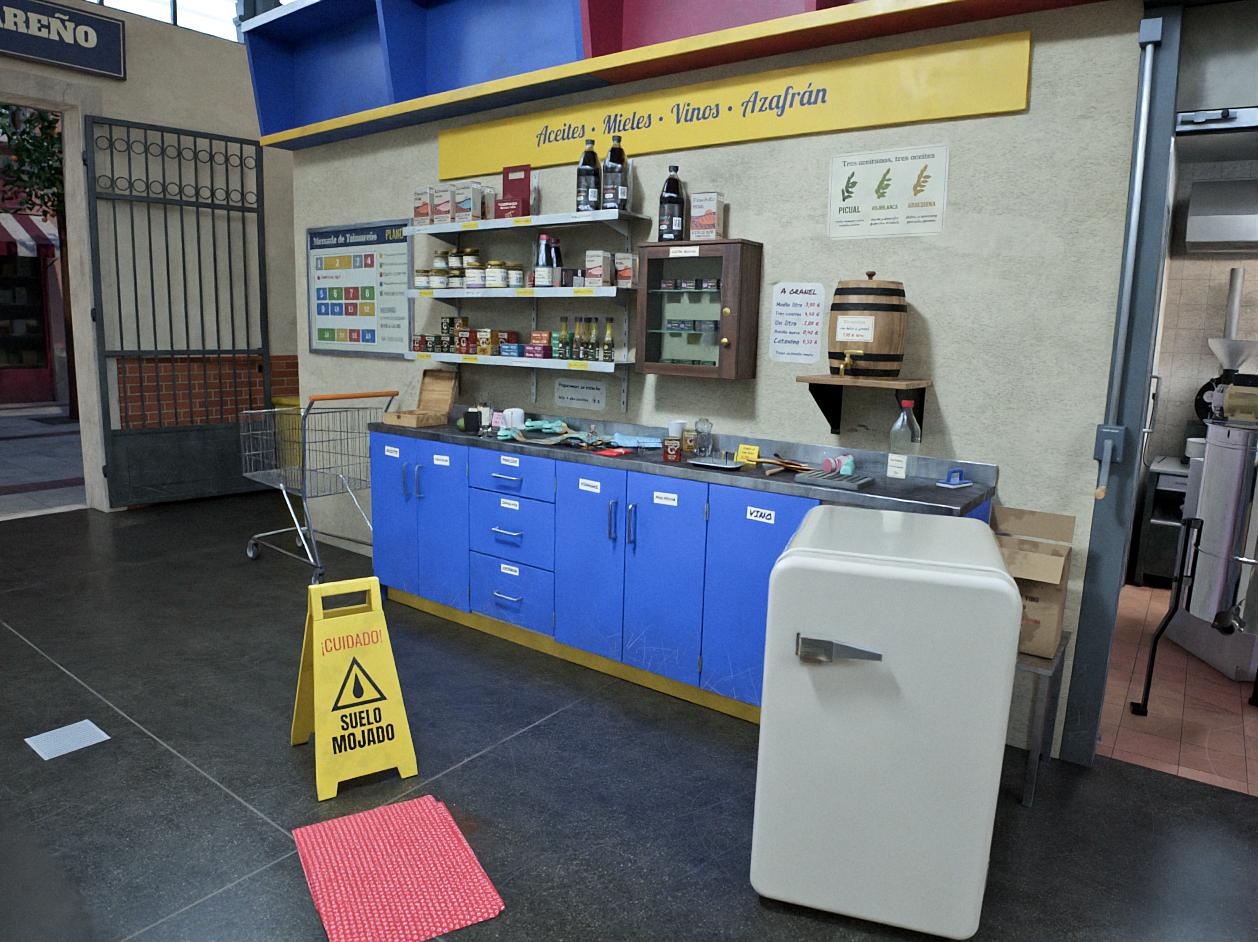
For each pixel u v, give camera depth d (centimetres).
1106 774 255.0
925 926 178.9
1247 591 261.6
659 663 300.8
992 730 167.7
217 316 597.9
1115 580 248.7
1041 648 236.1
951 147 261.7
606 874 204.1
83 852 202.1
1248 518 259.9
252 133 619.1
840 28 264.5
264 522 553.1
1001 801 239.7
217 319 598.2
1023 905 194.0
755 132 299.8
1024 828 226.0
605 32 321.9
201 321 590.4
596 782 246.8
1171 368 490.8
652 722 286.3
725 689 284.8
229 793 232.8
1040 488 258.8
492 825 223.3
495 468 339.7
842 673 176.4
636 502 298.0
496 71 374.1
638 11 325.0
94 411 555.2
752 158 304.2
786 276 302.1
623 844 216.6
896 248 276.8
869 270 283.3
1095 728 256.8
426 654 339.7
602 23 319.8
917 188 269.9
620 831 222.4
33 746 251.9
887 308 257.6
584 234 355.7
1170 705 305.0
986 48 249.5
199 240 581.1
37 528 516.9
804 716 180.7
